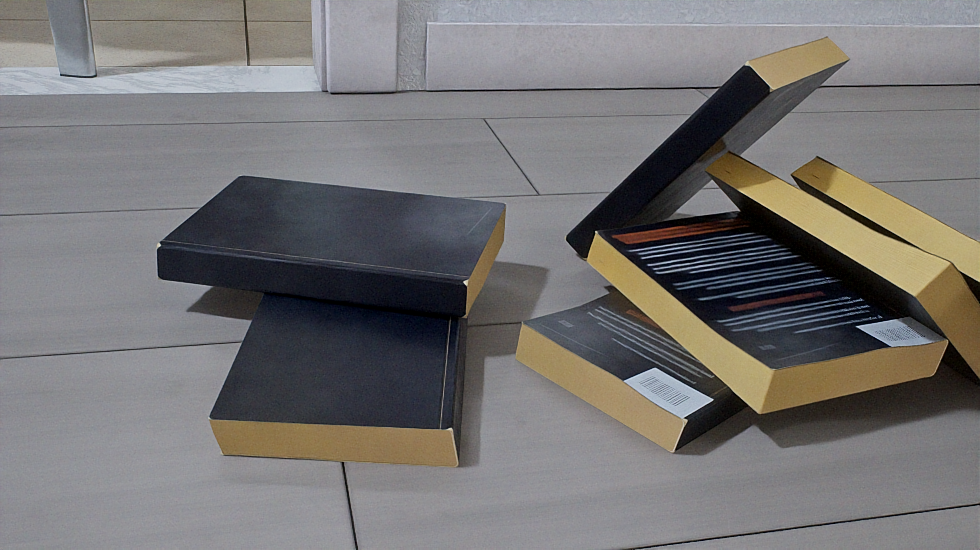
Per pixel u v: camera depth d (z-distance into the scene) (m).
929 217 0.519
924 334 0.499
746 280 0.547
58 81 0.953
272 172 0.768
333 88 0.961
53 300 0.567
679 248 0.583
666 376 0.489
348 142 0.841
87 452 0.444
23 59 1.017
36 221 0.662
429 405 0.455
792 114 0.994
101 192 0.713
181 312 0.562
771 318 0.509
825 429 0.493
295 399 0.454
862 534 0.423
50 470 0.431
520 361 0.534
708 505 0.435
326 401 0.454
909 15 1.090
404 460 0.447
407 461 0.447
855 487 0.452
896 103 1.054
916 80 1.121
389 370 0.479
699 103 1.011
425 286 0.519
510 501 0.430
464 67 0.989
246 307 0.572
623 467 0.456
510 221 0.708
